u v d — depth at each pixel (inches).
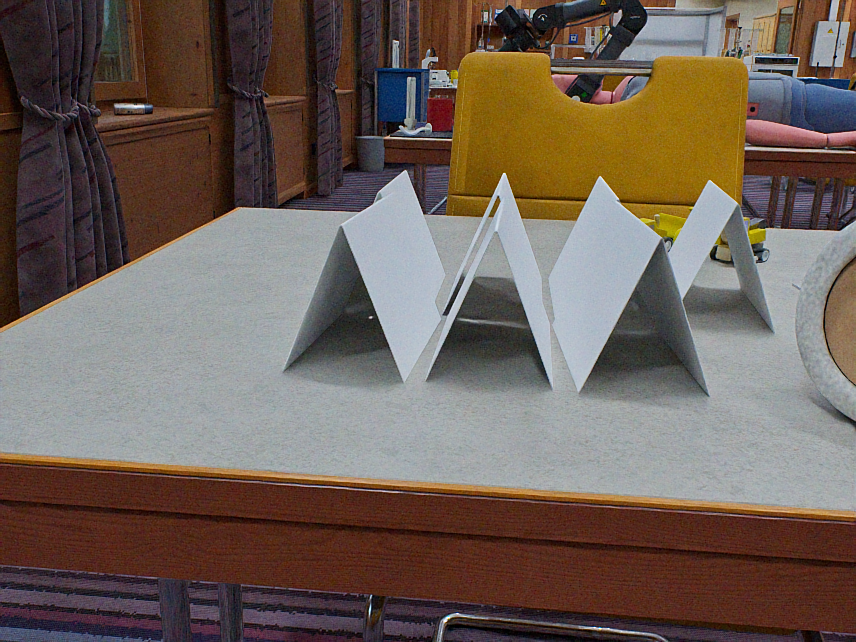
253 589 58.86
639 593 15.73
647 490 15.36
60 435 17.03
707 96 42.31
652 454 16.81
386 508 15.58
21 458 16.07
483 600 16.13
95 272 98.55
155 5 147.58
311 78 231.05
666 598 15.71
